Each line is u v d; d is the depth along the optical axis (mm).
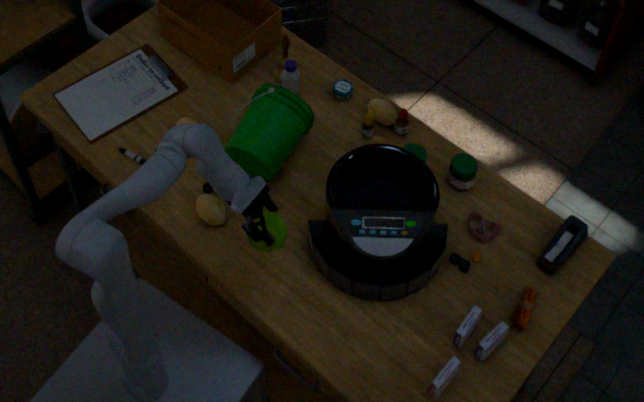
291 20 3596
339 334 1968
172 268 2784
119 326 1673
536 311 2015
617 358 2794
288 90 2236
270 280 2060
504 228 2170
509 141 3408
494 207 2213
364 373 1906
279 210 2196
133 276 1619
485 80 3630
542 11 3715
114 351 1874
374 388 1884
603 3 3774
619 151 3377
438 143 2353
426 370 1913
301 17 3595
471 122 3472
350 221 1946
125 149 2306
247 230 1838
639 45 3788
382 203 2082
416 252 1986
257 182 1794
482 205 2216
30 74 2984
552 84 3621
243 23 2659
